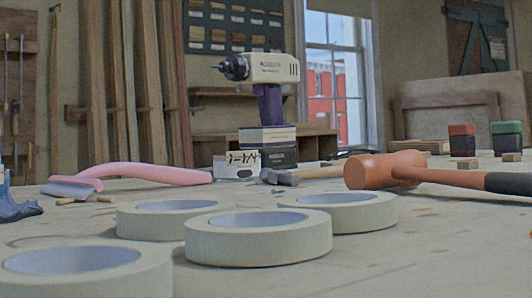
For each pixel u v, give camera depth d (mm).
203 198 608
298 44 4629
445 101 5017
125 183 1043
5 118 2906
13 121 2907
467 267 375
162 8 3637
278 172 947
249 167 1028
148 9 3533
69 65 3233
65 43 3233
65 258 358
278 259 404
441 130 5076
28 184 2943
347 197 604
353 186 768
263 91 1267
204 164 3518
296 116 4261
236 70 1199
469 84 4916
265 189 891
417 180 745
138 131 3502
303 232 417
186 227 434
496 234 472
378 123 5247
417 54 5909
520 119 4603
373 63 5298
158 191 903
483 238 461
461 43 6637
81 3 3338
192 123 3804
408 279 356
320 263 409
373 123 5223
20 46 2919
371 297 322
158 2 3737
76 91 3243
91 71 3148
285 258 406
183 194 856
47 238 517
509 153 1154
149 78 3408
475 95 4833
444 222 543
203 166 3523
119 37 3363
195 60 3893
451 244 447
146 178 922
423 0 6136
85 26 3243
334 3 4985
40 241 503
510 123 1273
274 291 342
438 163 1222
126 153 3206
